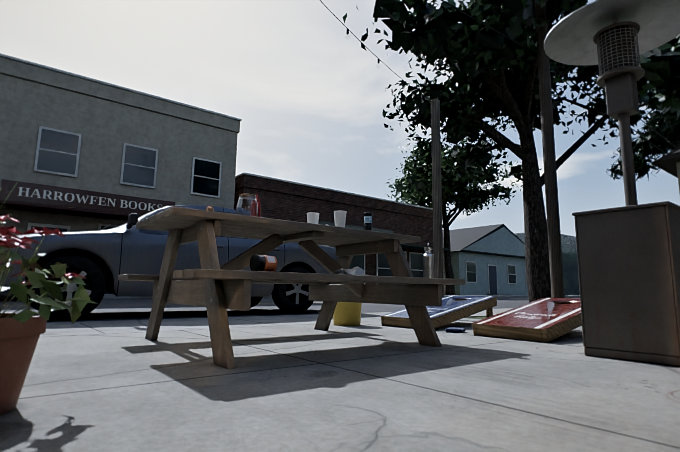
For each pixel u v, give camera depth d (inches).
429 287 110.95
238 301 78.14
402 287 118.38
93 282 183.03
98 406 50.89
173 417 46.99
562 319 128.91
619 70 101.47
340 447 38.74
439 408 51.98
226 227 103.64
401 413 49.67
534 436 42.38
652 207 89.65
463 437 41.82
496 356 94.03
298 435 41.76
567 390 62.40
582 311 98.02
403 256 122.38
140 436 40.90
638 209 91.57
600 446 39.87
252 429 43.35
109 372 71.01
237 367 76.98
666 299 86.15
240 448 38.18
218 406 51.57
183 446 38.48
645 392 61.80
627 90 101.75
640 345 88.72
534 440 41.24
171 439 40.21
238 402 53.49
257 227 102.98
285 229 105.78
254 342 112.65
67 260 177.67
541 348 108.31
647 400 57.20
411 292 115.61
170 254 107.96
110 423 44.65
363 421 46.47
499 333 131.13
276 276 80.74
